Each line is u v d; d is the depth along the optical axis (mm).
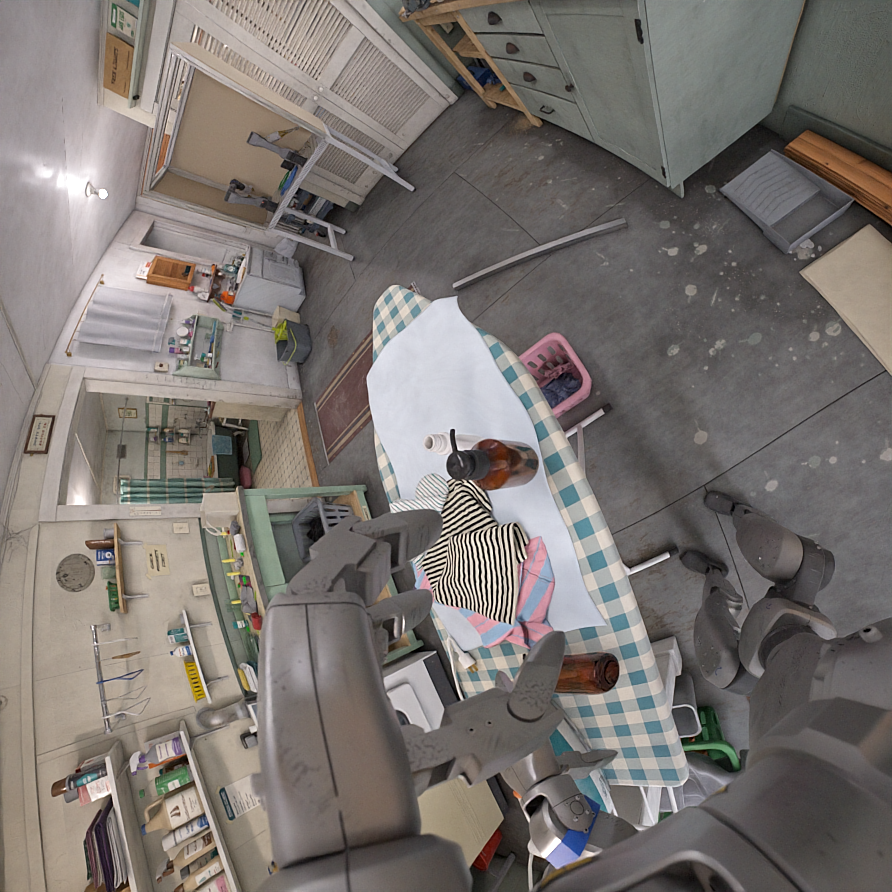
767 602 294
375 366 705
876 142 317
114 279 1776
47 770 506
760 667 261
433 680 1535
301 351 2804
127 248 1962
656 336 1014
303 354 2854
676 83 435
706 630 433
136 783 684
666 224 917
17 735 498
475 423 524
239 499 1460
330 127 1605
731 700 665
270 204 1684
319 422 2649
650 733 276
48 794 467
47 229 861
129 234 2005
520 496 464
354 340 2355
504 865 1045
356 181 2294
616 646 342
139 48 717
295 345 2689
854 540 489
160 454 3681
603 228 1084
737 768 458
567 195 1217
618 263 1093
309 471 2754
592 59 509
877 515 448
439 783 66
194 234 2780
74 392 1292
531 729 72
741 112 499
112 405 2854
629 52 404
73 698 704
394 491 650
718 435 856
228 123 1275
